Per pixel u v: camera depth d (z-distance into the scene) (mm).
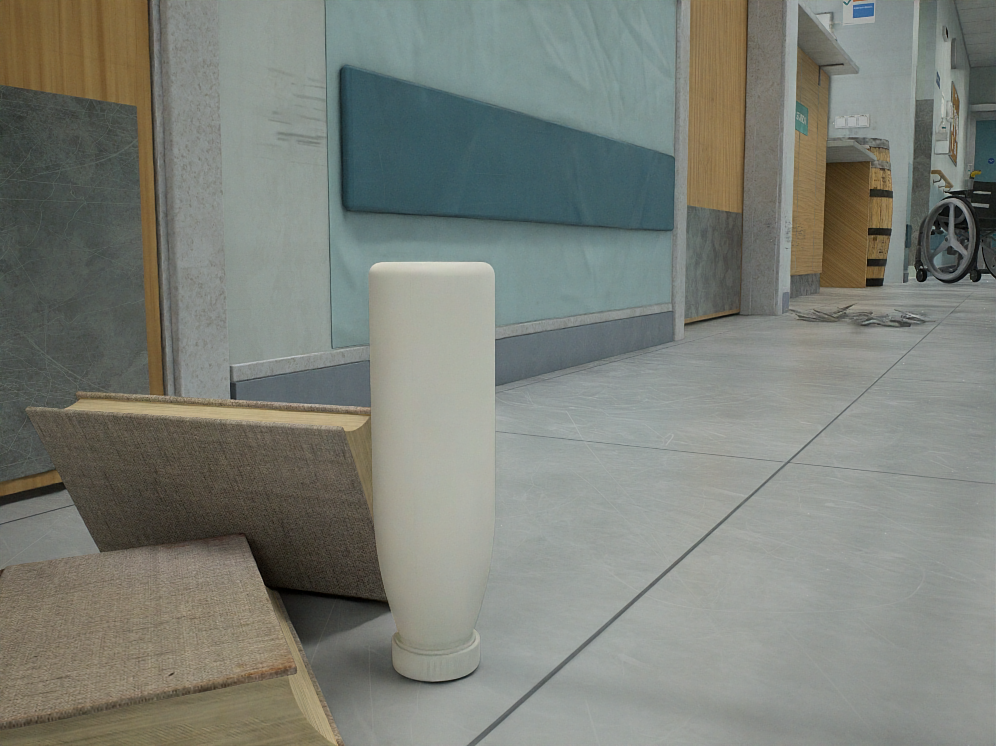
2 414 692
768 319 2711
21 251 697
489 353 400
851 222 5260
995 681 409
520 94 1366
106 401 515
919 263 6393
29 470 715
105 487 506
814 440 949
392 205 1083
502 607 502
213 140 842
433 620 405
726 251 2750
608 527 649
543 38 1418
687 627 474
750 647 449
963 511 684
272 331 944
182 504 496
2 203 681
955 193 6007
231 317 893
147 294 806
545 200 1428
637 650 446
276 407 483
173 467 479
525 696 400
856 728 370
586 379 1415
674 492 744
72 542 612
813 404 1177
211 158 842
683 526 651
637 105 1775
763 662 432
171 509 501
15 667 328
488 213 1278
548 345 1484
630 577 548
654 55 1840
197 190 830
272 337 944
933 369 1534
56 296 726
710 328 2381
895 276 6215
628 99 1734
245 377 906
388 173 1072
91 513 525
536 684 411
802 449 906
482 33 1261
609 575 552
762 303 2900
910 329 2356
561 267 1524
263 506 478
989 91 12451
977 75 12500
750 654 441
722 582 539
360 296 1064
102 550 544
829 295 4302
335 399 1025
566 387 1331
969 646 446
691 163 2416
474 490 399
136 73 779
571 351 1563
